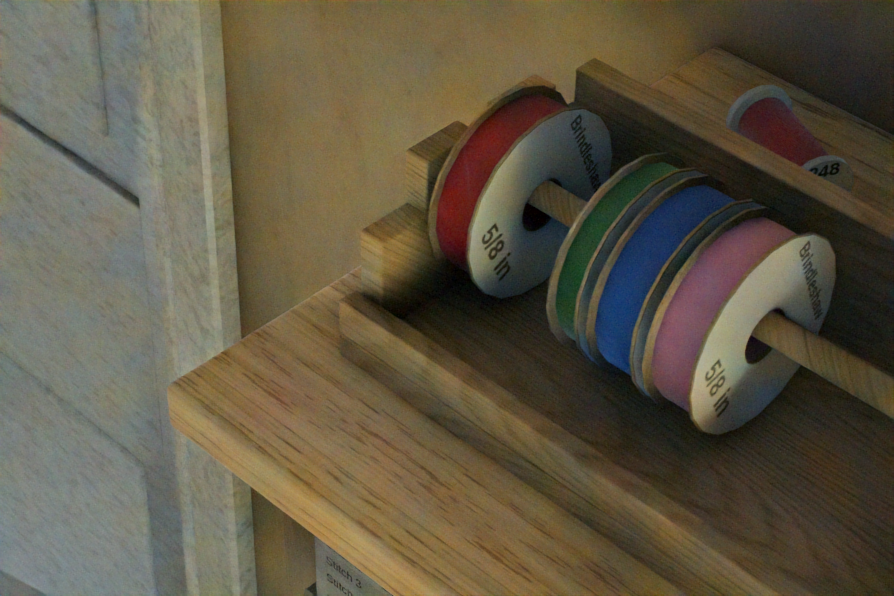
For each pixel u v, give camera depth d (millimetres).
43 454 1694
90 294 1501
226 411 696
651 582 639
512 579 640
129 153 1382
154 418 1518
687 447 667
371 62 1025
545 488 663
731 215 646
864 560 632
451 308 717
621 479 637
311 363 712
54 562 1781
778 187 689
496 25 945
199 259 1200
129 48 1307
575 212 682
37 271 1545
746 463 662
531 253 708
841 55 808
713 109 818
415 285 709
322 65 1056
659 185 653
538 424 655
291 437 686
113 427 1590
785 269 638
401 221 693
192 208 1180
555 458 651
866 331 691
